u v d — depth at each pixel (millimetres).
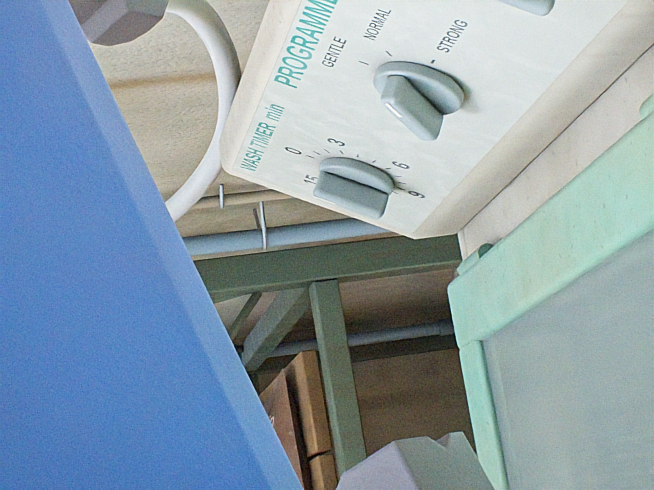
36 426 86
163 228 109
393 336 2343
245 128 959
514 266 905
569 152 845
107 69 1143
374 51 788
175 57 1141
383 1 731
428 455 138
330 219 1732
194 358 101
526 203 924
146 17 176
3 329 89
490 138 846
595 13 674
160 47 1116
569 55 721
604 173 754
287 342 2319
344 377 1677
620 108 769
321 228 1594
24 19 111
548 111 798
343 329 1692
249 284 1689
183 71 1174
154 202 111
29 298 92
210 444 97
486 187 942
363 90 840
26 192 99
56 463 85
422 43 761
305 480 1725
